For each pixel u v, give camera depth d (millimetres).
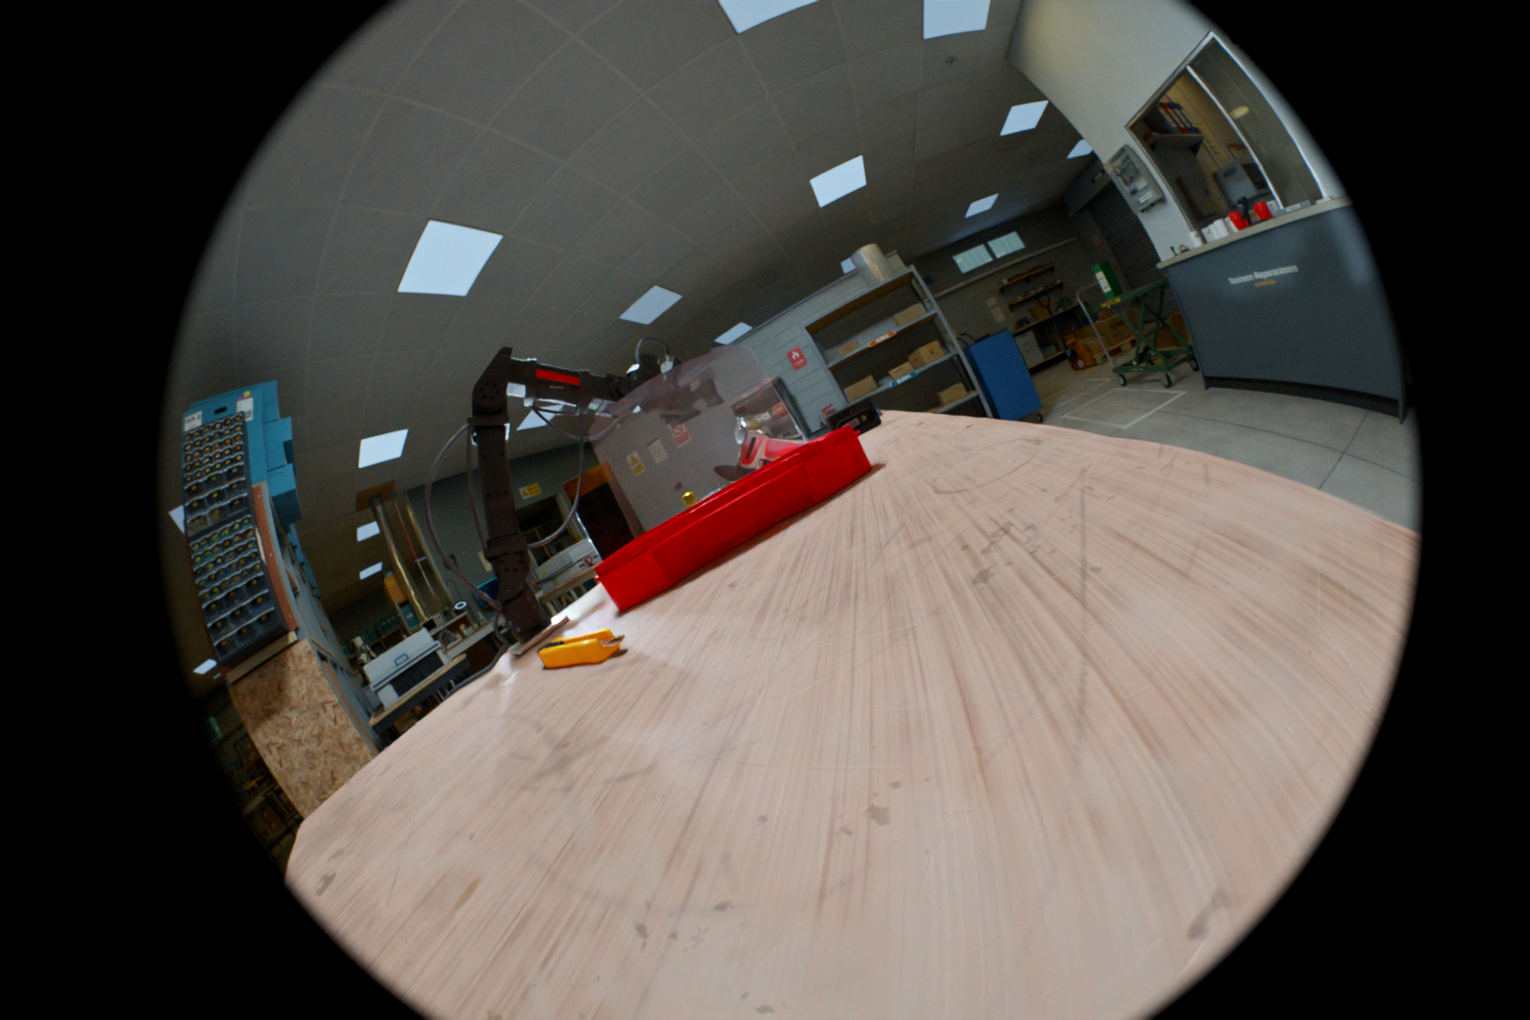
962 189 3422
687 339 4953
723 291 4055
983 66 1159
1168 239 1082
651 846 54
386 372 1507
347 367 1106
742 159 1929
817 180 2526
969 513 147
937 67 1226
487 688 270
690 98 1182
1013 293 5523
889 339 3144
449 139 568
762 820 55
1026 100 1543
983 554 111
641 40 649
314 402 963
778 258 3837
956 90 1494
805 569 192
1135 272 3683
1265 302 474
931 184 3145
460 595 3379
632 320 3542
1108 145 987
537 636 387
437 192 786
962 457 232
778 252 3691
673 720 107
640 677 154
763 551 276
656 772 81
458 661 1229
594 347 3606
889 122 1890
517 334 2463
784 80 1246
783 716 87
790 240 3519
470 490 372
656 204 2025
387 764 133
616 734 110
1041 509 113
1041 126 1968
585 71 693
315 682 379
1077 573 74
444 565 3309
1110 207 3249
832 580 160
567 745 112
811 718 82
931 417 510
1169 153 776
